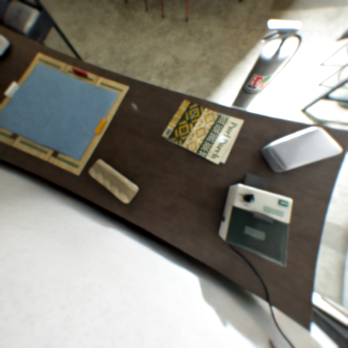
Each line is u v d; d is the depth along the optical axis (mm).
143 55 2061
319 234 453
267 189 496
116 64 2089
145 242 529
